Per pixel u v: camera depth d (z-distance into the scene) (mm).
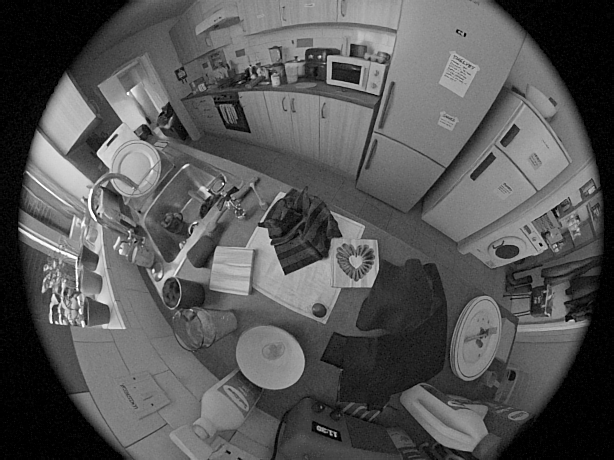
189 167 582
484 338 220
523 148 267
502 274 1054
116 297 186
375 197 1529
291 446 96
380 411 202
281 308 335
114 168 289
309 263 374
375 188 1359
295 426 138
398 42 324
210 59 1123
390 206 1483
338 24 518
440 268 351
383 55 610
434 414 103
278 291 350
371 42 619
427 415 103
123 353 101
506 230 651
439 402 122
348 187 1586
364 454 79
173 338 268
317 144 1361
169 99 1348
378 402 215
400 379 240
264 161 1799
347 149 1235
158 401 79
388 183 1216
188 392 152
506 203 571
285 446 97
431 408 121
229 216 439
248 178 497
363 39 620
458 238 1183
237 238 409
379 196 1414
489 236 829
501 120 328
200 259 357
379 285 312
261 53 1018
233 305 336
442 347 258
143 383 86
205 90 1316
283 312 331
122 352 100
